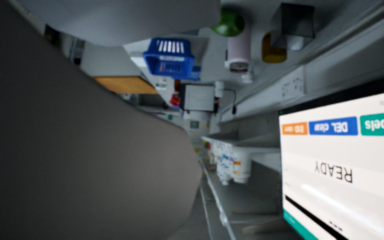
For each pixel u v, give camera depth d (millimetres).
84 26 77
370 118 211
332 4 444
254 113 1050
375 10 359
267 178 927
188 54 679
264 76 985
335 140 279
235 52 540
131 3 62
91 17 70
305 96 563
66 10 68
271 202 766
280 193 762
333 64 441
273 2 464
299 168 397
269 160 921
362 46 354
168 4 62
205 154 3994
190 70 825
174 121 3997
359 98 227
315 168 335
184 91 1361
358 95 229
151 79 1298
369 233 213
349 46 389
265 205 764
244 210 759
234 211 757
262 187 981
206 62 937
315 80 514
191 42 729
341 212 265
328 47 523
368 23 386
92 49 1872
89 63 1866
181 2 61
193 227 2256
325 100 299
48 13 71
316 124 329
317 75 505
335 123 277
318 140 325
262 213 762
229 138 1585
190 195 51
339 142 270
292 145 428
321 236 314
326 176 302
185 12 67
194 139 3972
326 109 298
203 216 2596
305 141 370
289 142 443
